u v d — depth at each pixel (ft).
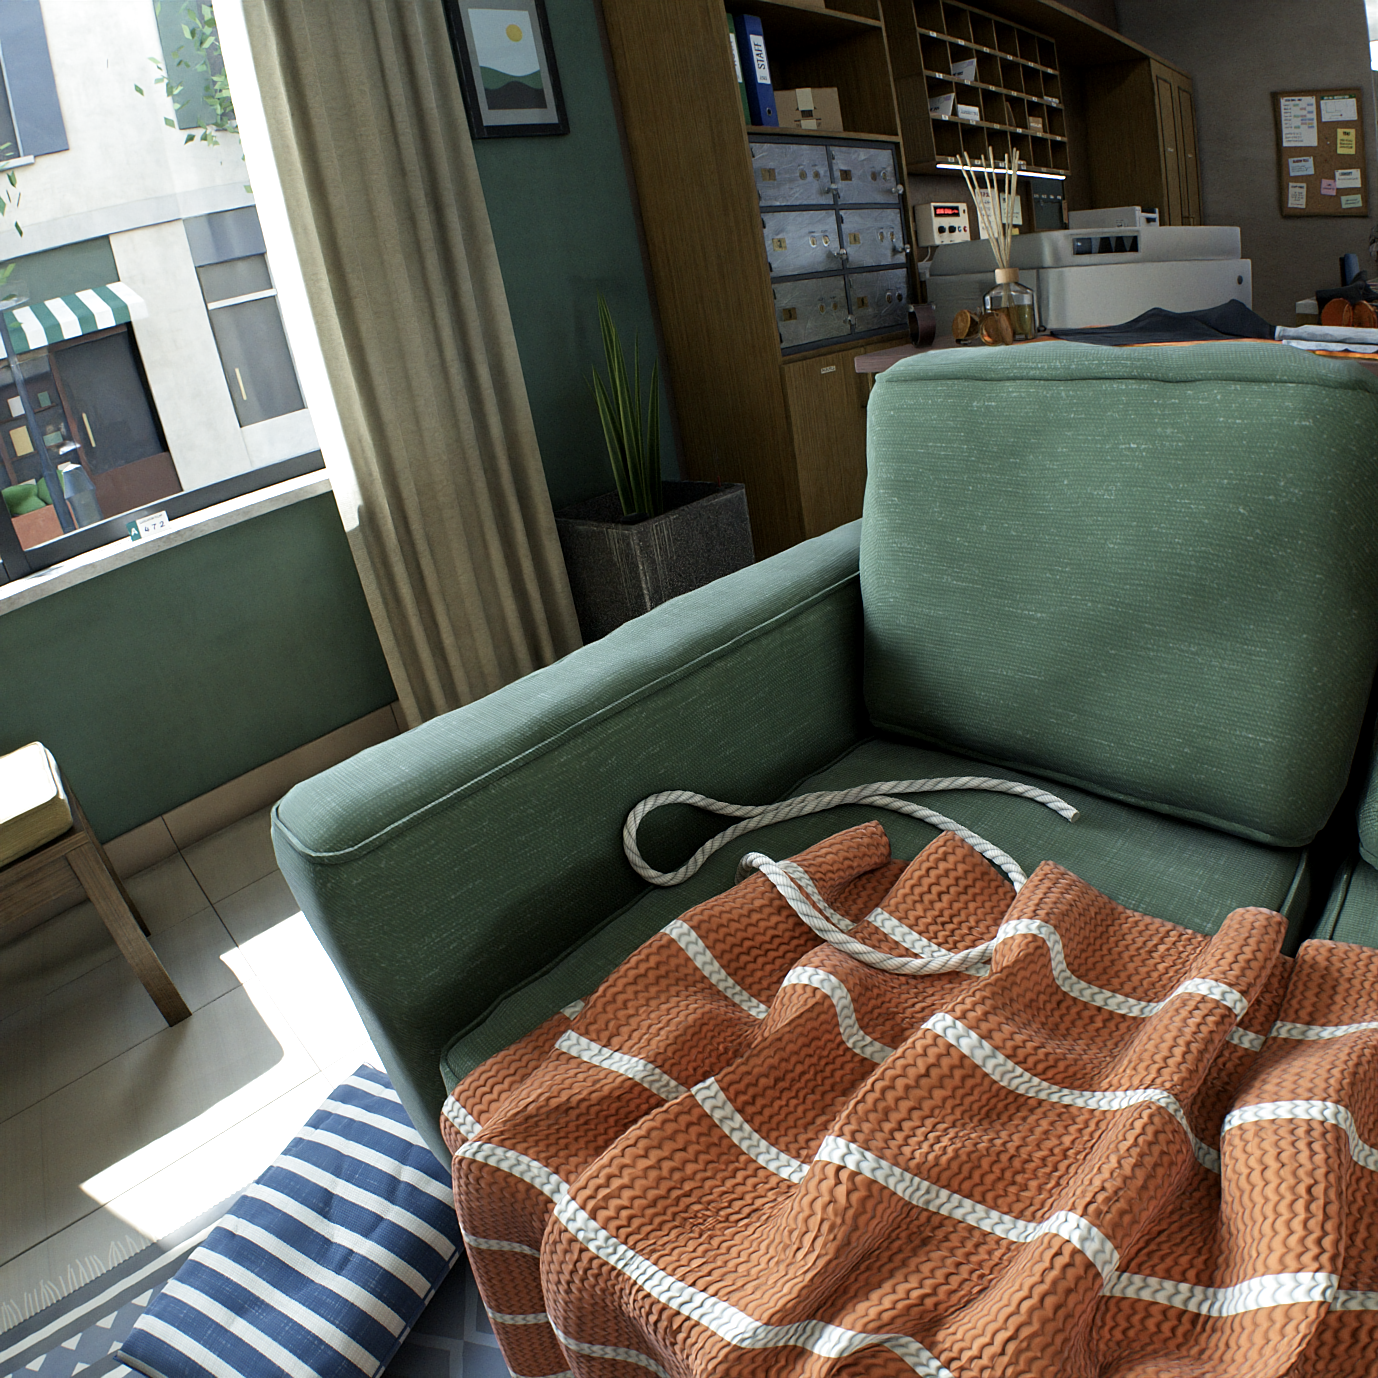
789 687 2.752
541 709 2.290
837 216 7.292
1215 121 13.189
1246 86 12.391
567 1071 1.703
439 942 2.073
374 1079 3.327
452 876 2.055
